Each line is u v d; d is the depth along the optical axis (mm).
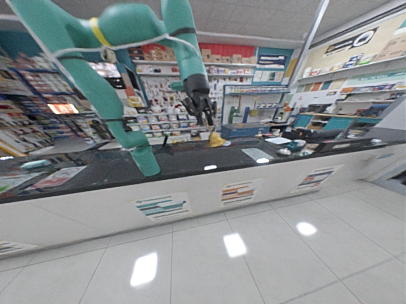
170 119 3498
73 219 720
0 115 2676
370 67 2968
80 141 4012
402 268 771
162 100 4819
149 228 1078
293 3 2534
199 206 992
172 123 3645
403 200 1282
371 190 1436
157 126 3544
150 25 246
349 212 1166
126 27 247
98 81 310
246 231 1025
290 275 757
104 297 695
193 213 1070
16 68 3094
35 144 3108
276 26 3284
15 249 824
